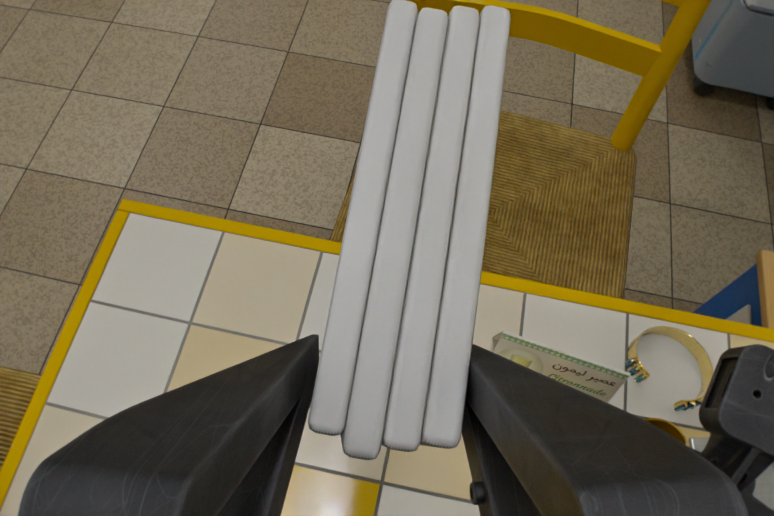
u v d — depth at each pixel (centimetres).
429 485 42.5
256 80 155.6
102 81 153.9
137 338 46.6
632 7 174.0
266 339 47.0
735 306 99.1
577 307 49.1
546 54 163.6
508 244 85.6
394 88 14.0
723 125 154.8
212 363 45.9
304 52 160.6
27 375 74.3
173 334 46.9
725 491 6.8
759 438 27.4
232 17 165.8
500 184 90.1
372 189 13.3
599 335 48.1
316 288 49.1
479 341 47.5
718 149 151.1
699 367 47.0
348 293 12.6
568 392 10.2
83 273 129.2
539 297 49.4
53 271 129.1
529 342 41.6
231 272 49.4
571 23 81.0
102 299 47.9
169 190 139.5
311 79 156.4
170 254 50.0
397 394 12.0
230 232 51.3
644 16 172.4
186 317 47.5
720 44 142.1
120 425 8.4
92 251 131.7
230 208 137.9
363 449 11.6
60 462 7.2
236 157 144.4
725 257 136.7
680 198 143.7
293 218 137.3
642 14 172.8
